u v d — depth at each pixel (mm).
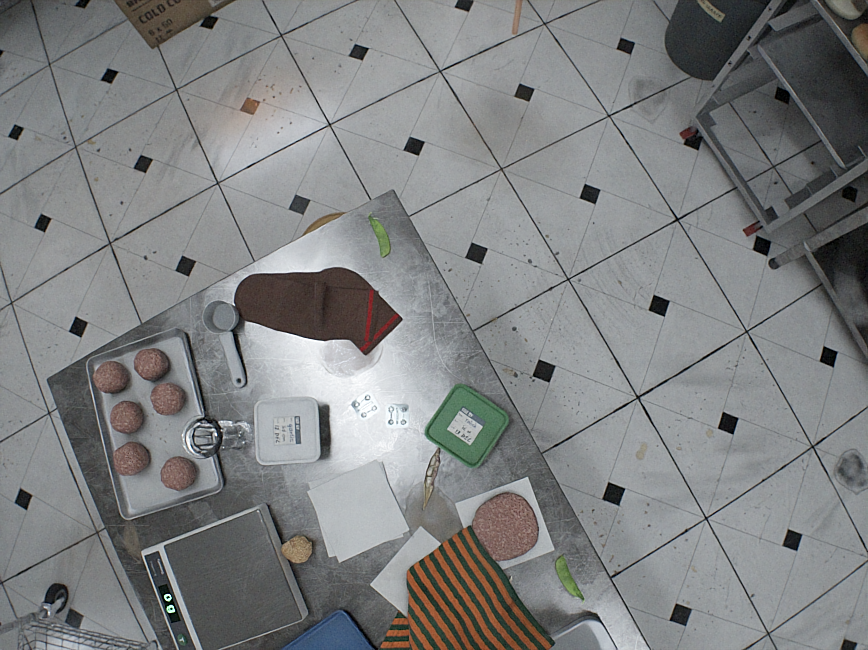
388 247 1038
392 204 1060
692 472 1819
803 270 1942
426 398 995
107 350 1011
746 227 1885
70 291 1936
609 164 2014
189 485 947
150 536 951
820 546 1768
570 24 2122
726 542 1776
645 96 2065
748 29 1732
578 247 1958
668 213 1980
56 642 1711
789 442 1834
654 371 1880
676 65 2079
